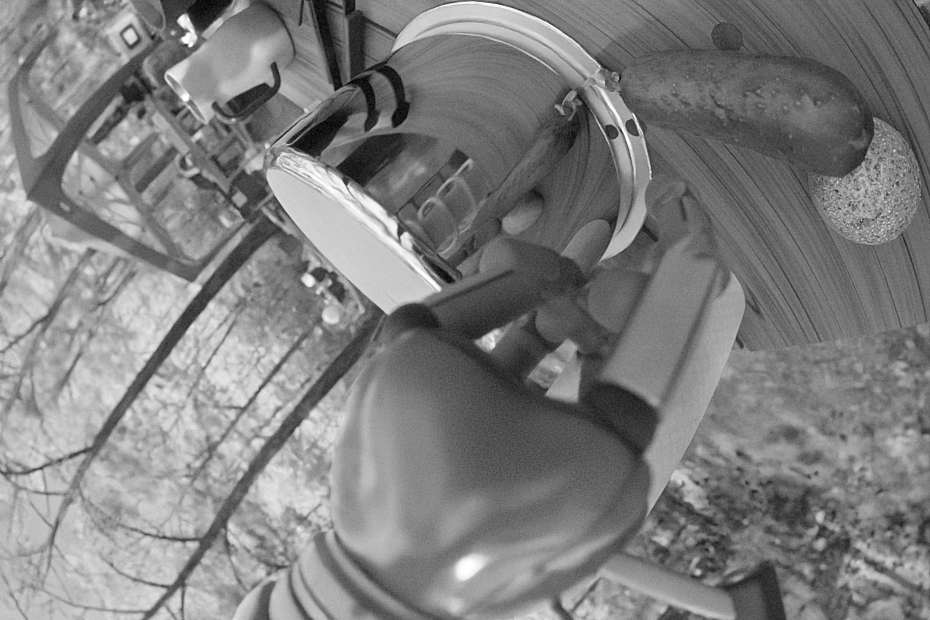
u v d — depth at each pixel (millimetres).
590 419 60
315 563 66
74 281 5389
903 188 62
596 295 102
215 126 5317
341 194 153
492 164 167
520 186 173
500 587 58
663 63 125
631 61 162
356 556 65
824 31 63
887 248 101
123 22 980
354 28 257
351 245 216
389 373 70
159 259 3143
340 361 7660
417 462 60
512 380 73
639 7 128
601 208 215
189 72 279
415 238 154
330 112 173
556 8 160
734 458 2141
